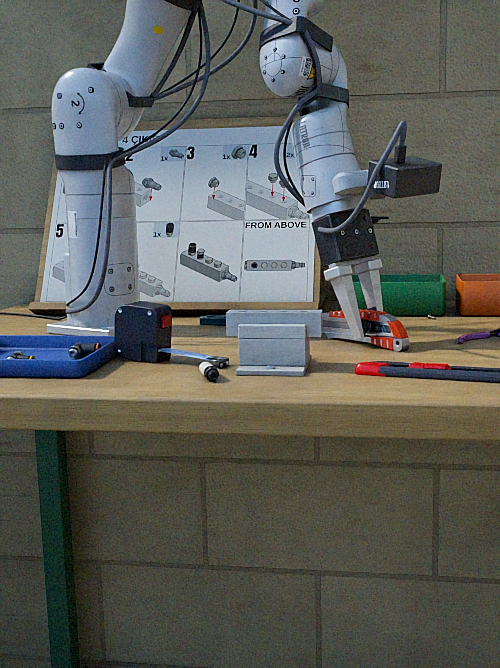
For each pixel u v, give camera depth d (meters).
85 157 1.086
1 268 1.493
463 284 1.211
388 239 1.382
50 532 1.479
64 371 0.885
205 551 1.527
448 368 0.853
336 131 0.998
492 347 0.997
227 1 1.004
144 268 1.315
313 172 0.999
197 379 0.871
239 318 0.906
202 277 1.296
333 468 1.464
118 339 0.969
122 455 1.520
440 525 1.452
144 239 1.330
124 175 1.111
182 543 1.532
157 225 1.335
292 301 1.263
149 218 1.340
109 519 1.545
